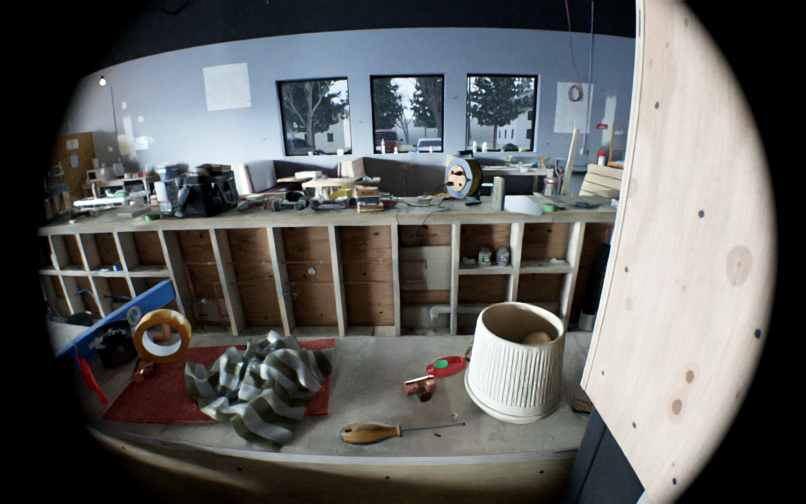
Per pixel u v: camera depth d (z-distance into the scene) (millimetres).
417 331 2366
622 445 302
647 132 271
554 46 5548
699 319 217
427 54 5648
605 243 2121
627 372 305
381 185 6437
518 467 455
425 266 2072
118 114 5953
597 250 2229
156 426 478
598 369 360
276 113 6001
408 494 477
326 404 541
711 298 206
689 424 215
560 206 2037
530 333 580
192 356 658
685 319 232
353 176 5171
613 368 330
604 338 350
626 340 309
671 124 240
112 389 547
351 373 622
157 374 596
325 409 531
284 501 493
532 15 5382
